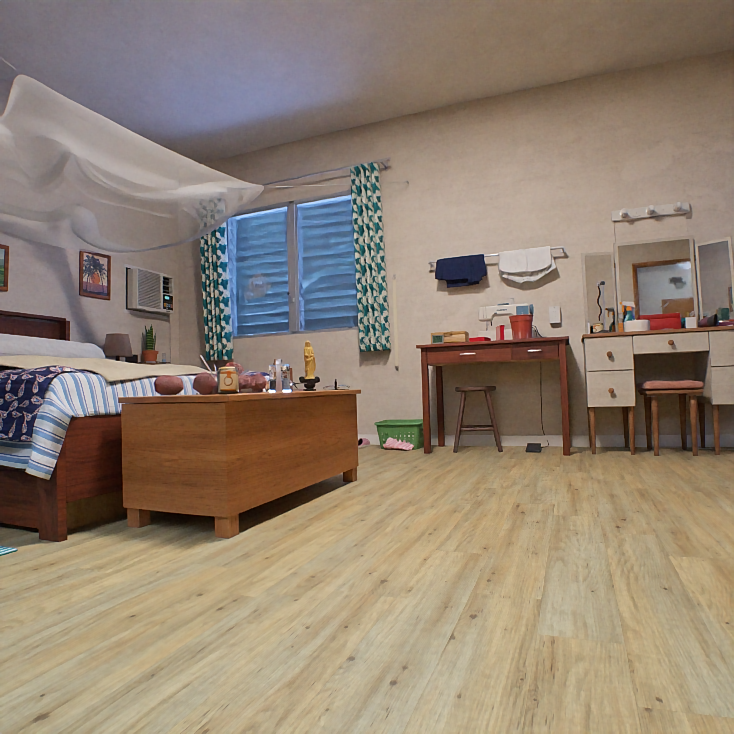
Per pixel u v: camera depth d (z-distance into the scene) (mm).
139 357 4500
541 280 3738
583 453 3250
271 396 1836
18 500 1717
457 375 3949
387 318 4101
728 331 2902
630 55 3390
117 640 943
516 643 900
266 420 1838
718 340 2920
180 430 1686
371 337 4077
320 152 4459
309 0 2849
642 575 1185
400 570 1296
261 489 1787
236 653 895
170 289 4768
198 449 1655
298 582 1233
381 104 3998
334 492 2305
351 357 4286
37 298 3614
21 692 763
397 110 4095
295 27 3074
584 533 1545
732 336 2893
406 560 1370
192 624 1012
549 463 2909
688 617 956
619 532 1536
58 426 1598
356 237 4106
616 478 2384
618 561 1288
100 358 2601
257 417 1786
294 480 2001
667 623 939
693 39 3201
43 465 1554
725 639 862
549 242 3724
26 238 3546
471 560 1351
